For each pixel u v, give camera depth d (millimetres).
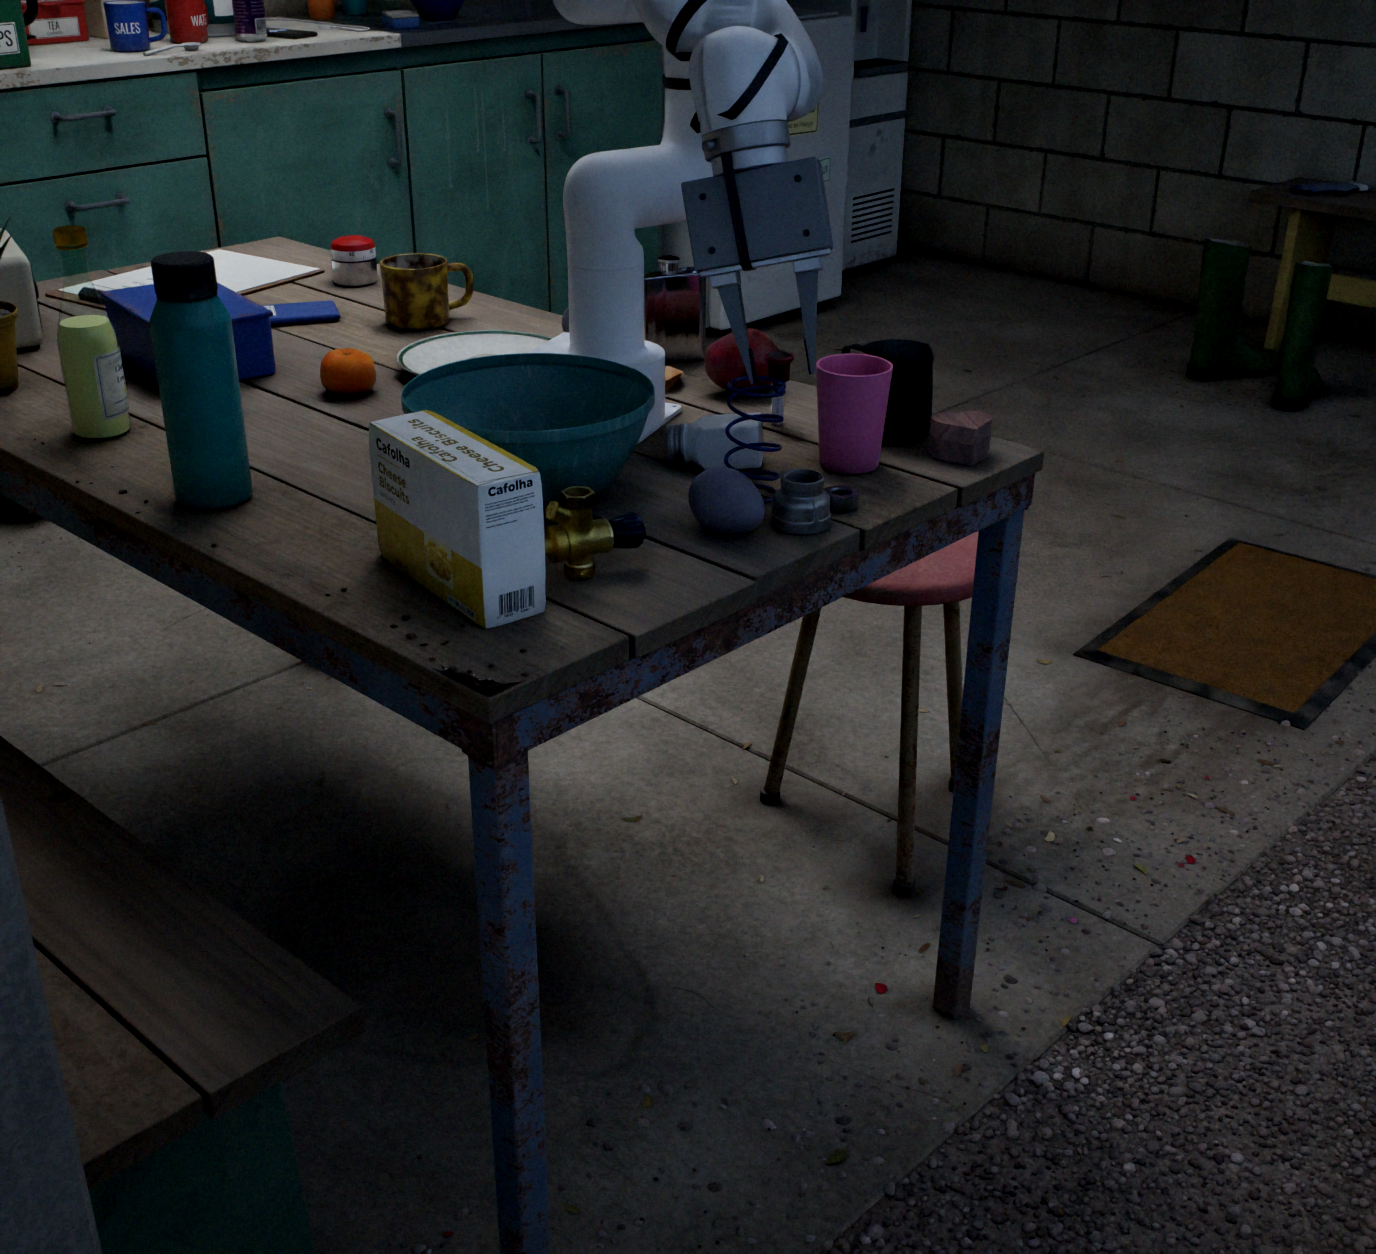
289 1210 1522
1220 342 4283
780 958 2109
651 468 1630
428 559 1347
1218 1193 1753
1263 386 4294
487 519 1259
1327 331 4724
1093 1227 1713
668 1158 1791
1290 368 4063
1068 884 2261
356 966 2089
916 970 2089
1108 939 2150
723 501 1443
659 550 1447
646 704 2717
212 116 3359
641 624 1313
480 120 3865
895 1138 1821
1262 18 4558
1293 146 4616
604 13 1554
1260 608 3043
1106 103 4965
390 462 1358
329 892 2233
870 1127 1836
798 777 2511
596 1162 1785
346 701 2719
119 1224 1372
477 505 1251
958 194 5438
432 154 3794
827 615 3028
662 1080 1902
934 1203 1742
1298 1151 1814
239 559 1422
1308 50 4500
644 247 4404
